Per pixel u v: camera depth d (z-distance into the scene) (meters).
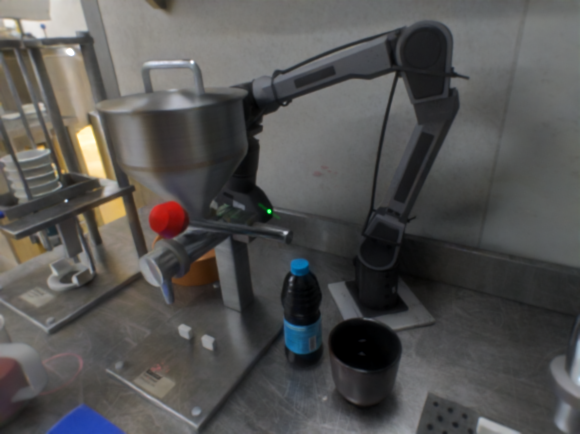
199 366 0.529
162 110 0.368
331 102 0.735
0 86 2.921
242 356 0.541
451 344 0.557
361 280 0.615
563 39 0.519
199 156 0.406
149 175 0.409
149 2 0.824
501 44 0.557
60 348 0.591
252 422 0.460
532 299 0.619
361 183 0.774
